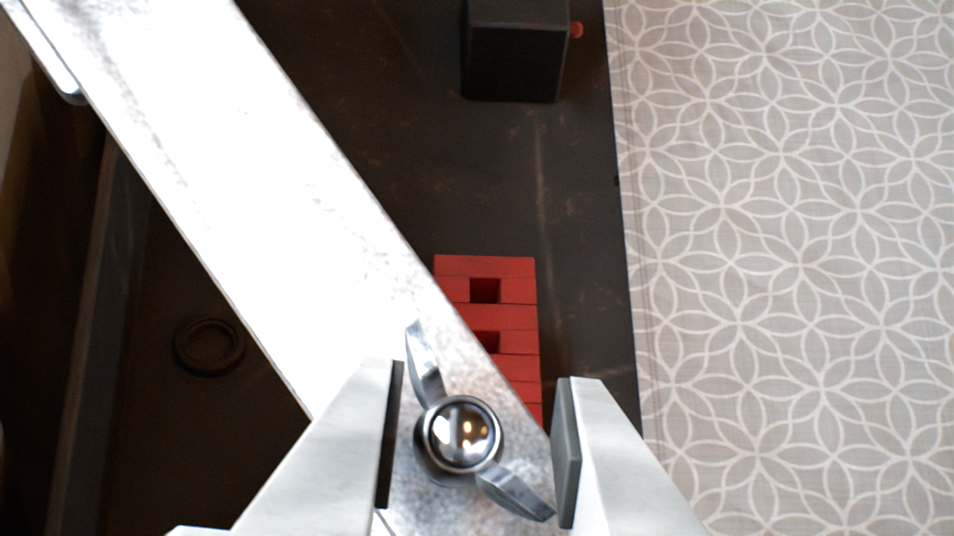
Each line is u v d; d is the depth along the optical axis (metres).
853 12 0.898
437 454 0.244
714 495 0.708
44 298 0.761
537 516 0.237
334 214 0.277
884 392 0.747
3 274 0.663
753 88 0.857
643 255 0.784
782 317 0.768
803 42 0.881
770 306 0.772
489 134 0.825
